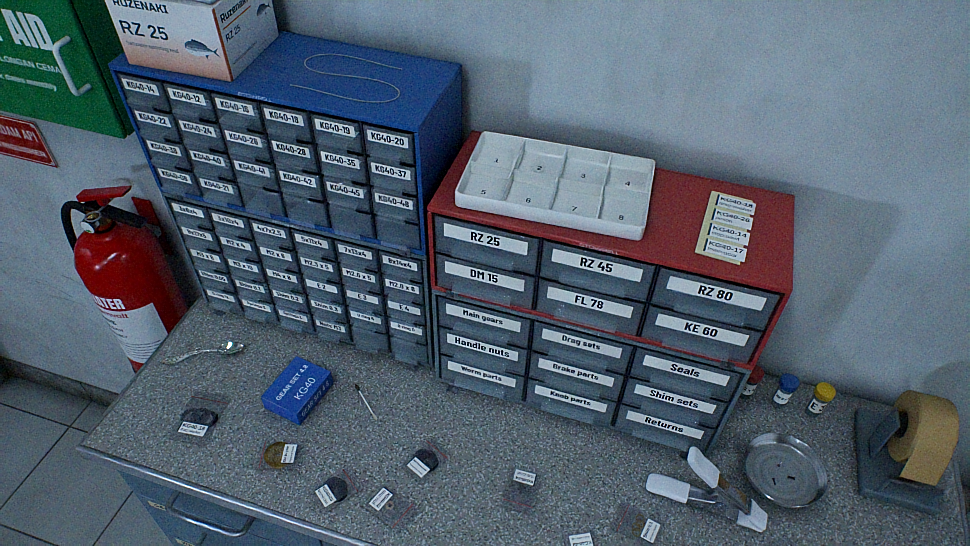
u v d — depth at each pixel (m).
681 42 0.772
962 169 0.773
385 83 0.823
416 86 0.820
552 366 0.952
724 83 0.790
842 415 1.039
